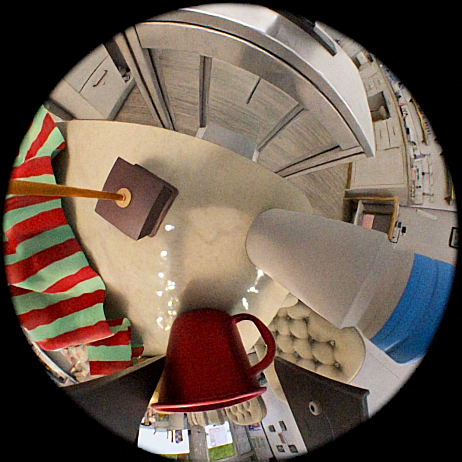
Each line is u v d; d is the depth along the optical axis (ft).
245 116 2.325
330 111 0.270
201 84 0.836
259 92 2.162
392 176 1.770
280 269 0.183
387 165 1.885
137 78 0.221
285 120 1.168
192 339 0.212
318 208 3.651
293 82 0.223
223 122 2.257
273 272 0.208
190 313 0.298
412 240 1.511
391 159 1.673
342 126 0.303
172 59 1.190
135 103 1.481
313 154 0.687
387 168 1.909
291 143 2.823
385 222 2.730
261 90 2.149
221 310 0.342
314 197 3.488
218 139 1.676
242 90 2.056
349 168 3.793
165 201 0.215
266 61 0.170
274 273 0.206
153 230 0.231
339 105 0.216
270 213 0.273
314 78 0.167
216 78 1.777
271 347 0.190
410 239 1.595
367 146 0.296
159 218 0.229
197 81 1.703
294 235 0.169
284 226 0.200
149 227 0.204
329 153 0.541
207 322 0.268
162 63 1.173
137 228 0.168
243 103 2.196
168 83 1.526
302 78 0.191
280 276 0.187
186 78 1.593
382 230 2.846
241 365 0.172
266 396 4.301
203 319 0.277
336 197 3.867
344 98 0.182
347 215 4.418
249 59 0.176
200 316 0.286
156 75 0.262
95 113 0.893
